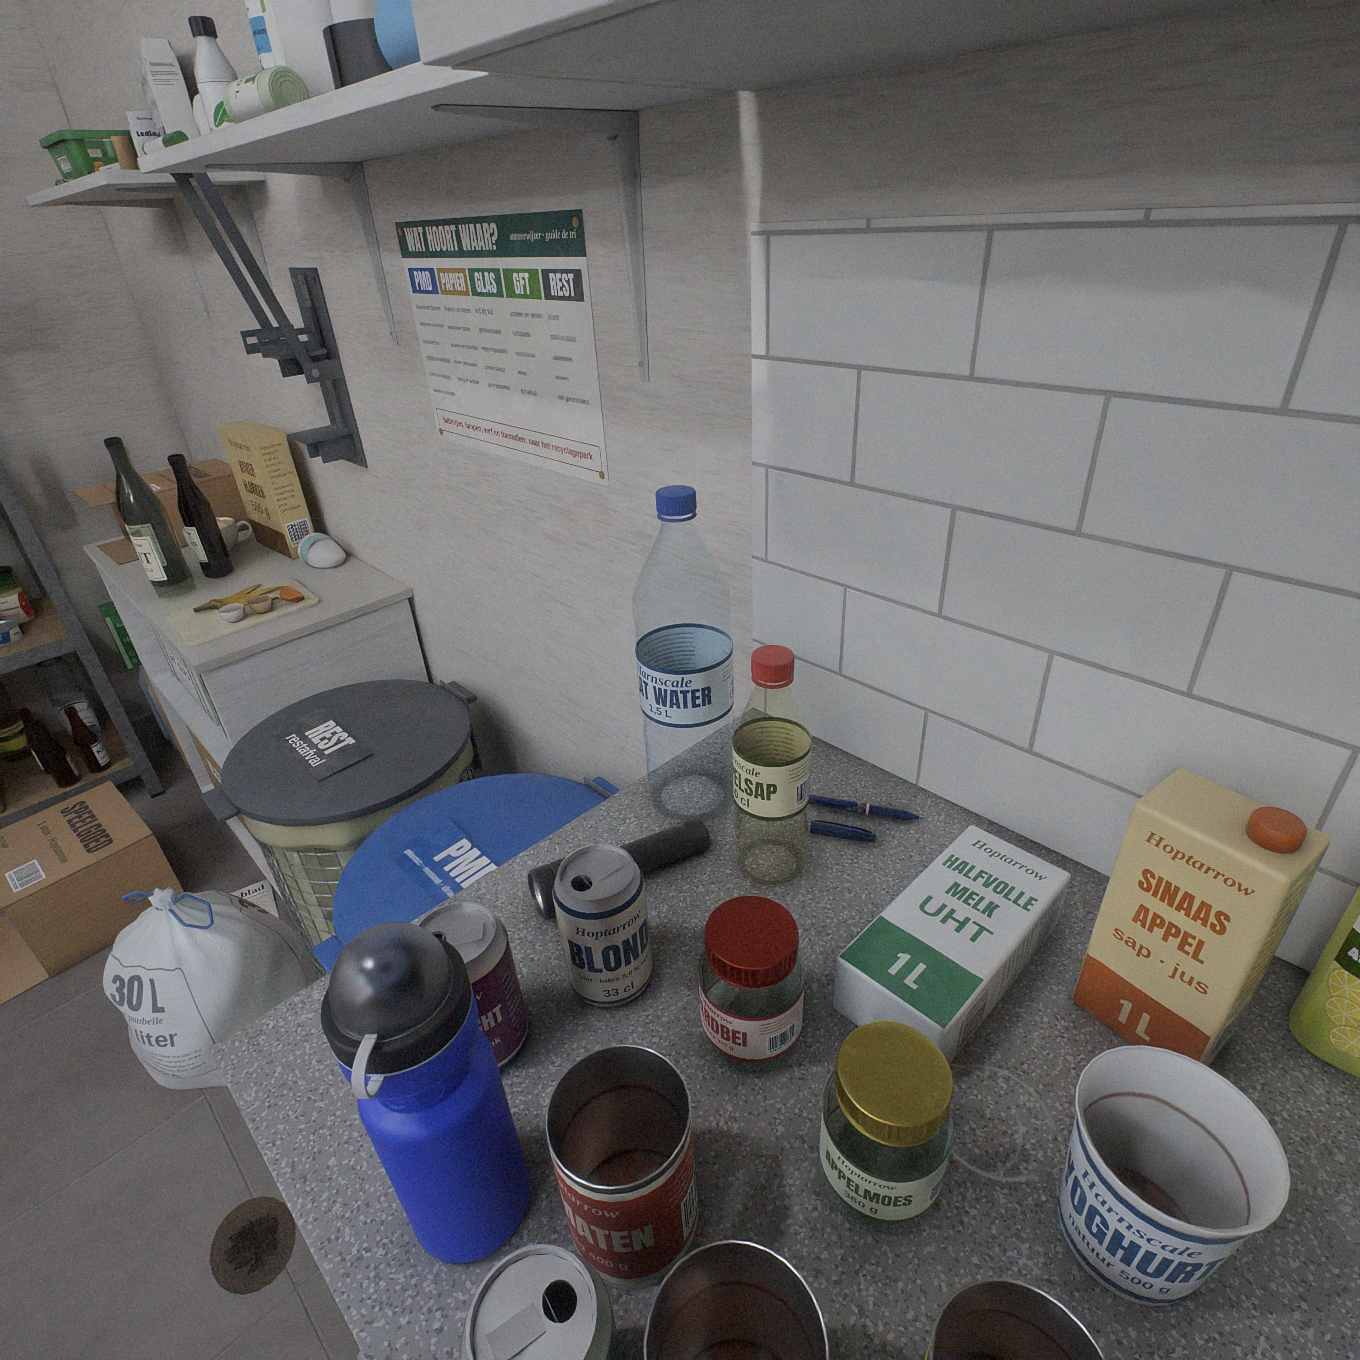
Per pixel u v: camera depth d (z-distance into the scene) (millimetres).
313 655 1466
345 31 635
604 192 786
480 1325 329
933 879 605
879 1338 407
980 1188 466
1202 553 522
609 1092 456
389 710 1345
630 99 645
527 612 1252
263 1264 1245
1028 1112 504
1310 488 467
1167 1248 372
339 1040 348
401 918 942
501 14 391
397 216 1071
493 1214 432
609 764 1256
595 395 918
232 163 982
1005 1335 378
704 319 758
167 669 2082
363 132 755
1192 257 464
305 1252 1261
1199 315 472
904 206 580
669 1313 351
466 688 1561
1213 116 438
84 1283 1235
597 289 848
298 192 1248
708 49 450
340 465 1574
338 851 1225
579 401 944
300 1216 471
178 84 1305
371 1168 494
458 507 1280
